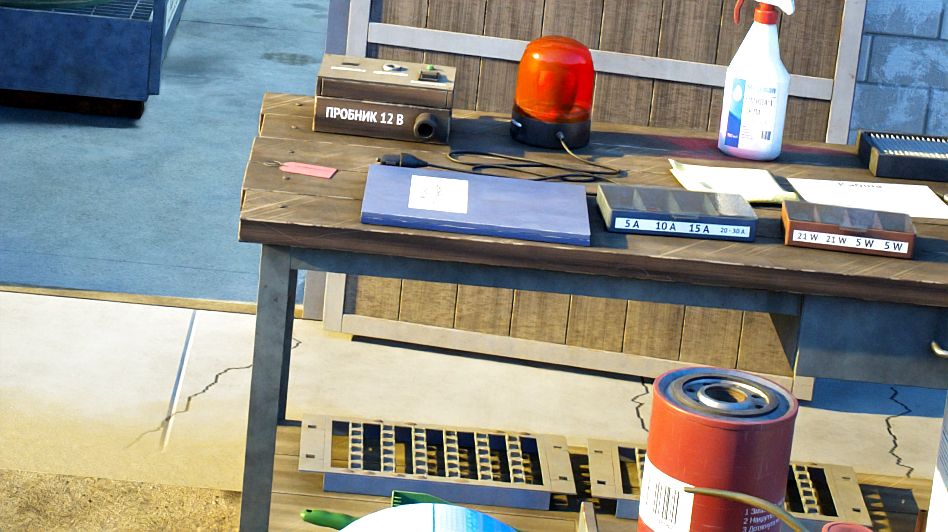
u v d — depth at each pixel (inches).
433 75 140.38
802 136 183.02
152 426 173.87
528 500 141.29
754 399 80.94
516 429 178.86
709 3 182.12
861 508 142.43
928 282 123.75
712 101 183.66
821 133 182.71
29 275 201.50
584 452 150.05
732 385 82.01
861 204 135.40
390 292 191.47
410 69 142.60
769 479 79.40
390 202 126.71
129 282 201.88
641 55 183.88
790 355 127.24
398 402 181.93
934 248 129.00
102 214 218.14
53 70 244.01
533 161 137.52
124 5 248.46
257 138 138.11
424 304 191.18
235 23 290.10
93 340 188.79
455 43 186.00
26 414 174.06
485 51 185.71
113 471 165.95
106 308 195.67
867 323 125.30
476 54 185.89
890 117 191.64
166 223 217.22
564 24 184.42
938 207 136.07
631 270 124.20
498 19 185.24
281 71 270.72
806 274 123.89
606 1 183.47
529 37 185.11
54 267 203.85
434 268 125.75
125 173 230.28
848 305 125.11
